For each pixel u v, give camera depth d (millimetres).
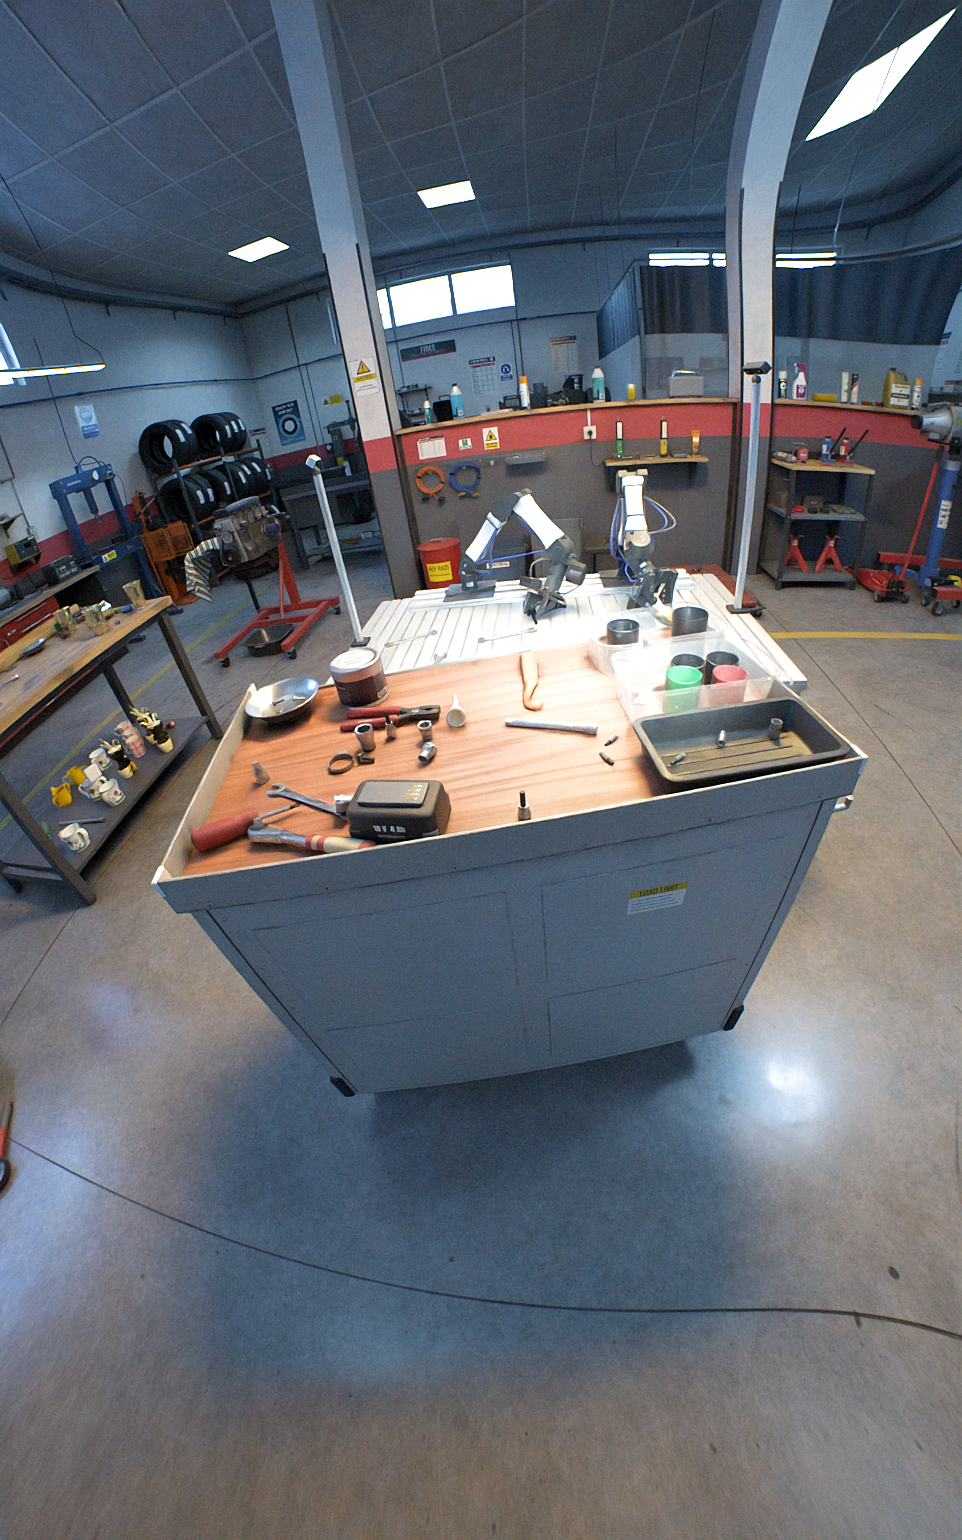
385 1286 858
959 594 2694
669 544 3738
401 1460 622
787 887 751
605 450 3384
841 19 2727
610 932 763
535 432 3377
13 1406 724
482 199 4275
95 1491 649
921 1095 935
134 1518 627
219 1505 618
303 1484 618
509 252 5772
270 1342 763
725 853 676
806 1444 587
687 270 3375
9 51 2102
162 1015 1465
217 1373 721
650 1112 1087
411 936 719
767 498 3344
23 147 2429
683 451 3295
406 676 1019
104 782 2341
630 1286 798
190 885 599
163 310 4999
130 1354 748
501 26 2268
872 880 1456
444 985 812
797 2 1780
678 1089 1116
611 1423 625
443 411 7309
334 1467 625
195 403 5996
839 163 3887
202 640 4369
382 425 3401
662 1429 612
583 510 3682
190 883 597
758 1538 550
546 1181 1005
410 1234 946
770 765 587
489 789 703
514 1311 794
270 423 7779
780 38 1818
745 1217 855
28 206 2751
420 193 3917
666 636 998
